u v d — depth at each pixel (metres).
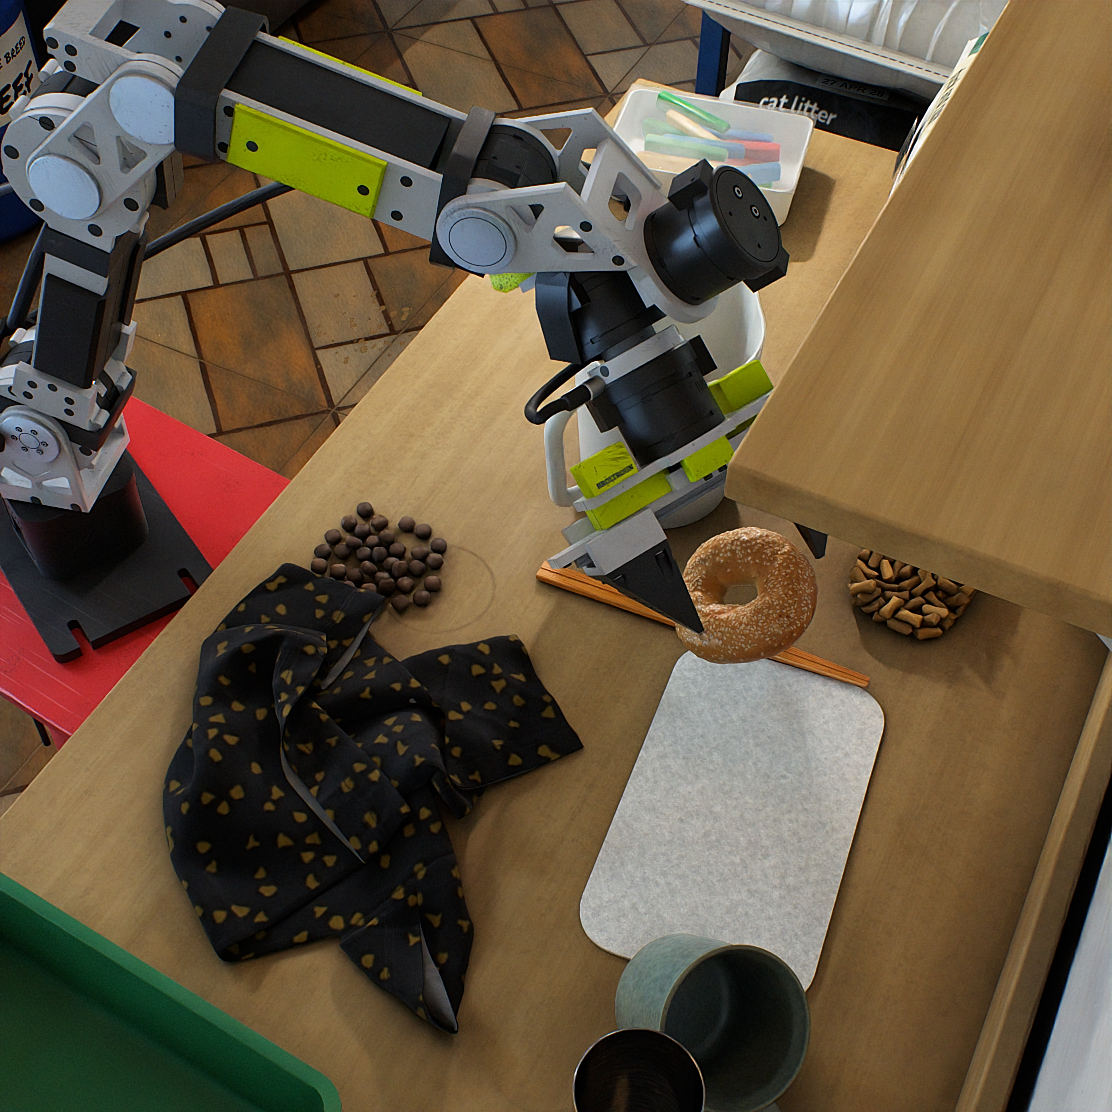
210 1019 0.782
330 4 3.227
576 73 3.067
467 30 3.167
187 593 1.108
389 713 0.983
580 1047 0.852
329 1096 0.756
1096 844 0.908
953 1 1.478
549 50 3.121
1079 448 0.545
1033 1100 0.741
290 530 1.102
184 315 2.564
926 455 0.541
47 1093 0.827
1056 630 1.052
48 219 0.877
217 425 2.393
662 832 0.940
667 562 0.869
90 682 1.067
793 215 1.356
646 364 0.848
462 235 0.808
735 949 0.776
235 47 0.806
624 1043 0.680
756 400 0.884
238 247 2.686
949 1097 0.836
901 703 1.009
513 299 1.274
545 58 3.102
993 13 1.464
